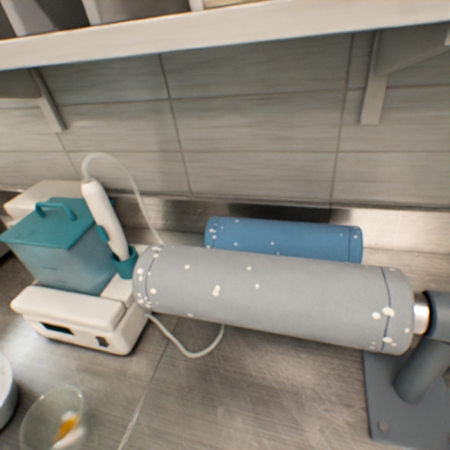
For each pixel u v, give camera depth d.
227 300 0.280
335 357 0.413
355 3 0.166
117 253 0.435
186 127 0.540
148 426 0.371
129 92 0.527
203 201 0.618
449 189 0.483
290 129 0.491
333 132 0.475
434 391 0.358
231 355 0.434
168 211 0.666
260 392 0.388
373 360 0.396
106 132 0.597
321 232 0.480
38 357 0.470
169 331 0.480
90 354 0.463
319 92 0.443
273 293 0.268
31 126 0.641
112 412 0.390
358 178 0.514
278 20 0.180
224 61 0.451
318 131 0.480
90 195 0.365
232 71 0.457
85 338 0.441
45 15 0.261
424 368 0.300
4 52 0.245
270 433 0.350
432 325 0.249
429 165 0.467
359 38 0.388
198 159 0.578
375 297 0.246
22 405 0.411
